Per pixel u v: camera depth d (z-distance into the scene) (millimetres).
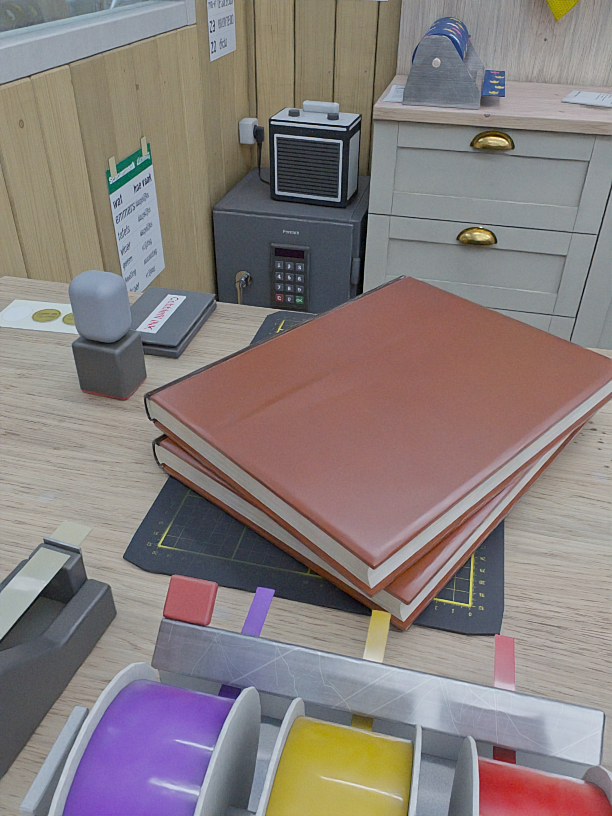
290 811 218
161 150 1577
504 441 443
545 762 315
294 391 488
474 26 1863
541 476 514
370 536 376
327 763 230
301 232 1888
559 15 1738
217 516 471
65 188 1222
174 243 1726
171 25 1546
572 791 230
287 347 537
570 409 474
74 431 551
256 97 2134
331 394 486
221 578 427
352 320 572
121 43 1345
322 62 2022
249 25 2012
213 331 688
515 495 481
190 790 223
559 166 1639
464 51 1642
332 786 223
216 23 1782
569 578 434
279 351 532
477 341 545
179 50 1598
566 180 1653
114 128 1360
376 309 588
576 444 546
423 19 1881
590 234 1707
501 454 433
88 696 364
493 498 444
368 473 418
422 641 395
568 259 1749
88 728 233
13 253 1105
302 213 1887
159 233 1627
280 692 319
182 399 481
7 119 1044
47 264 1201
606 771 236
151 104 1496
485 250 1794
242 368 513
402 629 394
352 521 386
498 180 1689
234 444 440
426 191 1744
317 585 423
